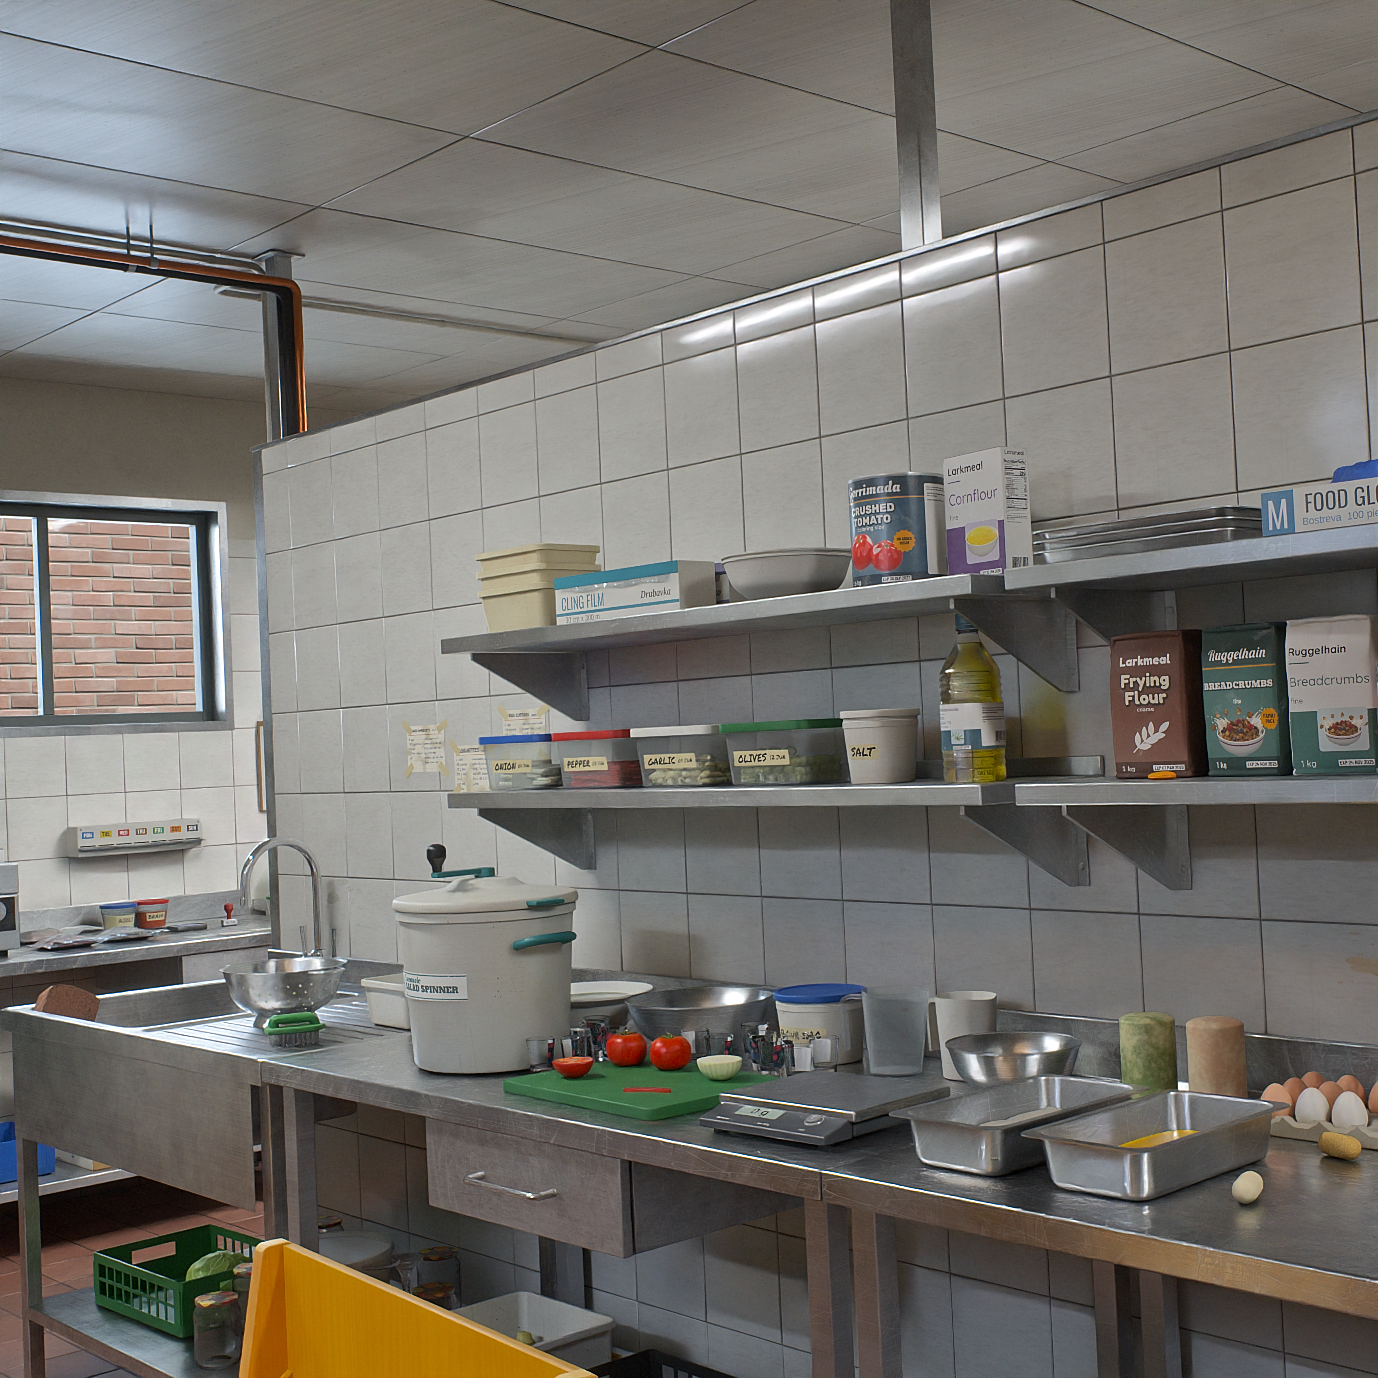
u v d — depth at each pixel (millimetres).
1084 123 3983
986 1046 2808
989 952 2981
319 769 4512
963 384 3003
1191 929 2702
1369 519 2230
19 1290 5023
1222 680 2444
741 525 3395
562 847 3689
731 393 3409
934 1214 2159
